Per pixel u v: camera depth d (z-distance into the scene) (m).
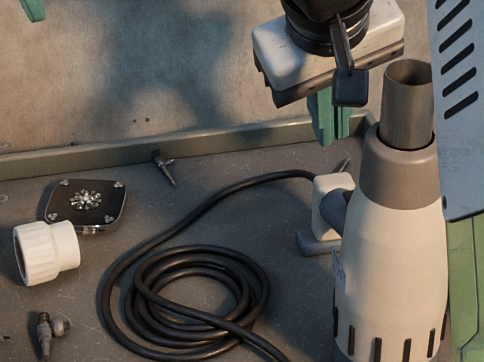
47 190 0.997
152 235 0.942
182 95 1.074
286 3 0.760
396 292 0.725
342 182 0.890
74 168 1.021
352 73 0.728
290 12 0.761
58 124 1.060
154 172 1.020
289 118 1.117
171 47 1.043
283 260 0.914
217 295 0.878
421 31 1.096
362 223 0.717
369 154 0.697
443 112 0.347
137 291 0.882
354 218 0.724
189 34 1.039
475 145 0.317
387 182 0.693
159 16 1.022
